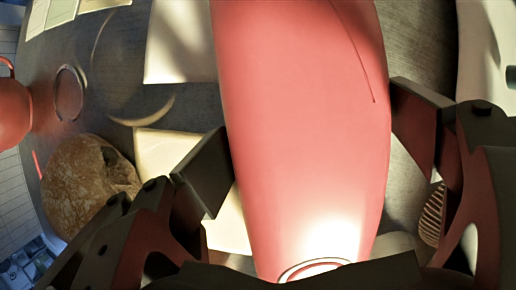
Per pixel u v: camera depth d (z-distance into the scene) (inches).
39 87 4.96
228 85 2.19
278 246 2.57
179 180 2.29
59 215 2.84
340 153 2.10
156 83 4.26
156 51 4.04
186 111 4.33
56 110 4.90
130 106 4.49
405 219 4.26
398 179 4.04
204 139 3.00
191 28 3.82
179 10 3.73
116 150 4.58
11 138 4.10
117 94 4.47
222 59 2.16
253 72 1.99
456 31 2.79
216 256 5.29
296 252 2.58
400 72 3.46
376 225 2.48
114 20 3.97
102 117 4.71
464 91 2.51
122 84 4.38
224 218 4.85
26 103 4.79
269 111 2.07
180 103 4.30
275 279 2.89
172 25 3.83
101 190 3.56
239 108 2.17
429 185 3.94
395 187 4.10
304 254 2.59
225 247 5.12
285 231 2.47
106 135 4.82
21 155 6.45
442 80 3.27
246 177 2.42
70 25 4.14
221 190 2.84
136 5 3.81
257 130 2.14
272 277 2.90
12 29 14.16
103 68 4.35
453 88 3.24
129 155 4.85
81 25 4.10
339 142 2.07
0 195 17.25
